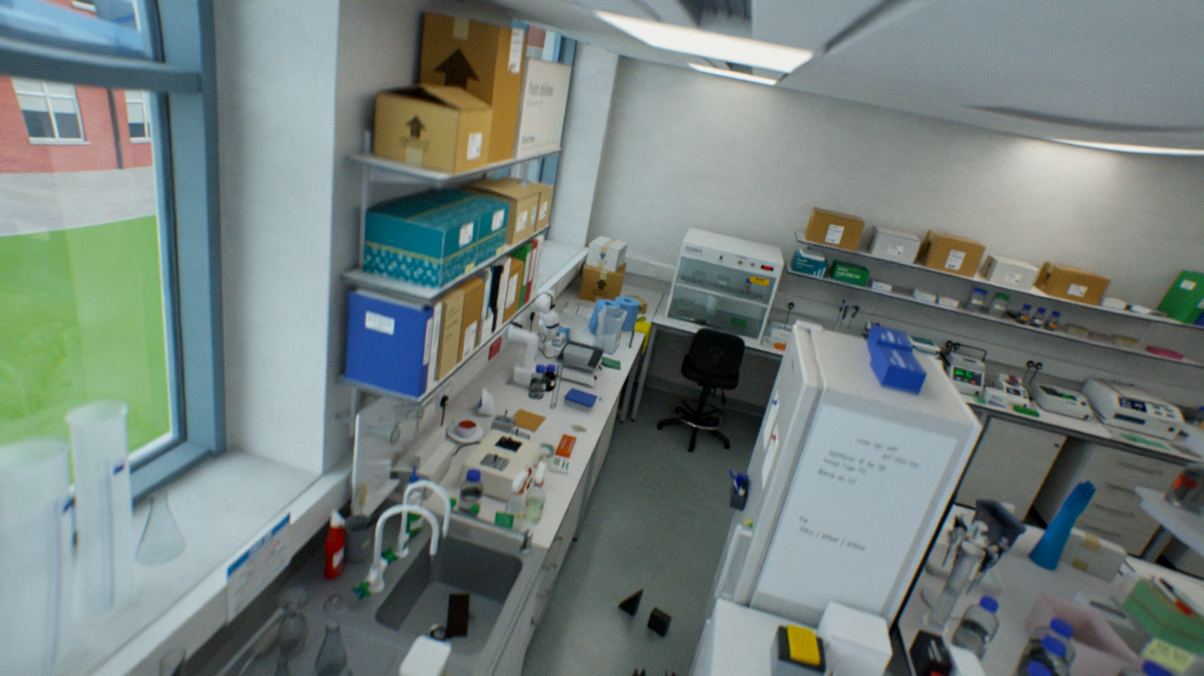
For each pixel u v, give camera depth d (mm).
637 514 4079
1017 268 4552
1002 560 2833
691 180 5155
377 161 1801
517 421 3134
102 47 1560
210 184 1797
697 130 5027
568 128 5122
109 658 1471
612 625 3233
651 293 5446
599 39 3013
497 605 2368
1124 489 4441
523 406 3289
